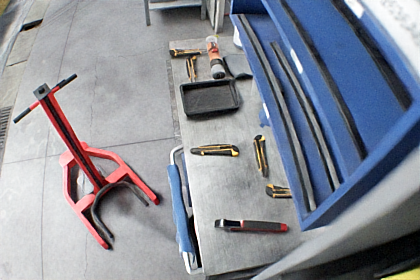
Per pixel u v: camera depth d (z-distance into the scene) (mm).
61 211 1812
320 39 498
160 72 2390
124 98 2253
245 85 1196
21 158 1976
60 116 1130
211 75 1213
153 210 1853
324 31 512
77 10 2858
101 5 2890
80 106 2208
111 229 1781
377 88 450
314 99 436
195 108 1125
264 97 649
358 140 388
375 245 370
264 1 555
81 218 1714
